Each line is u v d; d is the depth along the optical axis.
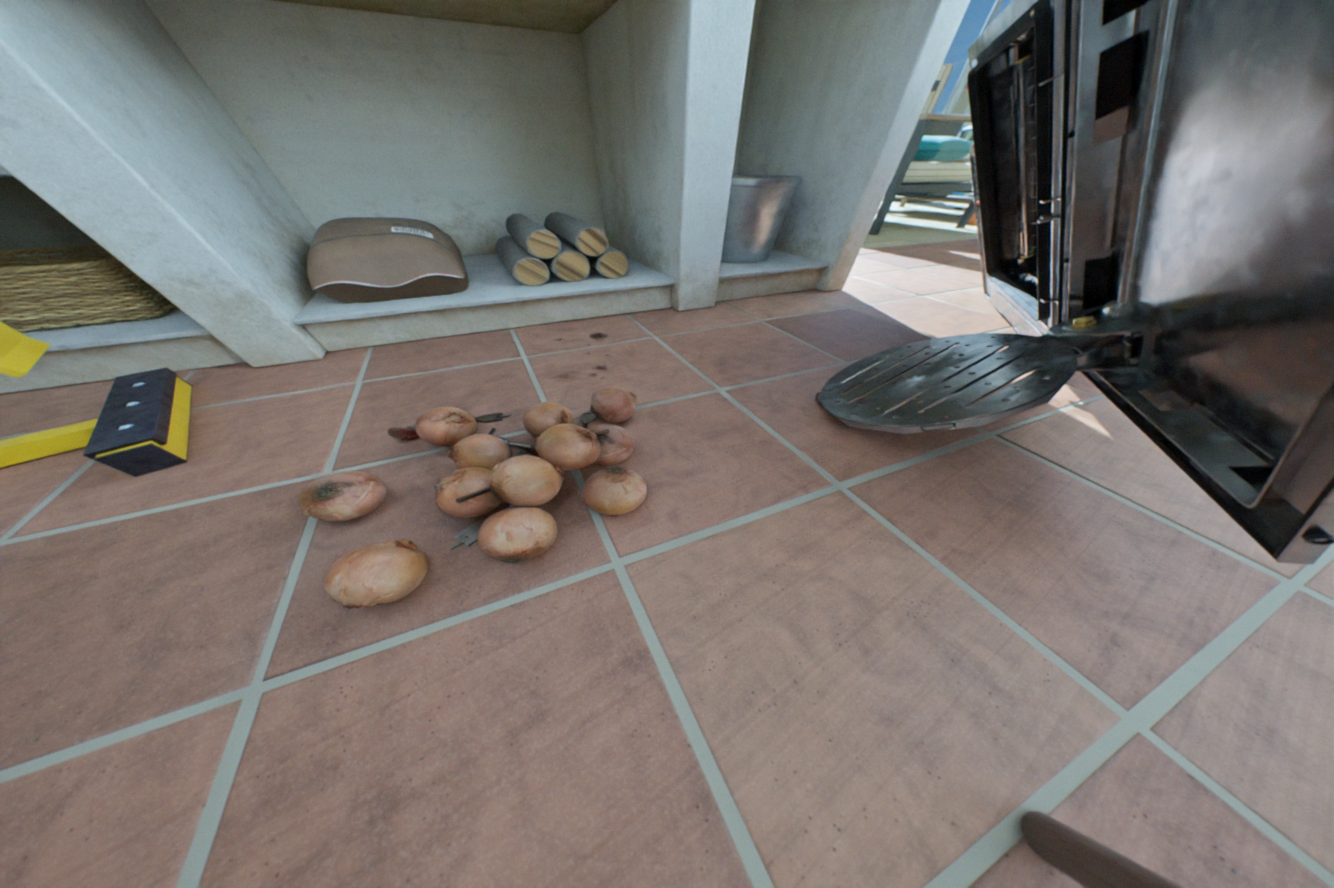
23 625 0.323
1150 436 0.427
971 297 1.119
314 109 0.838
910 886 0.208
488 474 0.403
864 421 0.506
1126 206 0.422
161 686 0.286
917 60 0.734
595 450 0.411
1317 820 0.230
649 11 0.642
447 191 1.039
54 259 0.716
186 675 0.292
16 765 0.250
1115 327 0.474
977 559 0.381
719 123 0.690
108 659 0.301
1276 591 0.354
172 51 0.685
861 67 0.825
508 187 1.084
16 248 0.834
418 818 0.229
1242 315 0.324
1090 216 0.465
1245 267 0.310
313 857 0.217
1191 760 0.253
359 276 0.738
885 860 0.216
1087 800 0.236
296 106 0.826
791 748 0.257
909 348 0.625
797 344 0.826
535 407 0.498
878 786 0.242
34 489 0.456
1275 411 0.317
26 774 0.246
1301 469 0.267
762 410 0.607
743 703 0.279
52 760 0.252
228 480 0.470
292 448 0.523
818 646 0.312
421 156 0.964
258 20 0.727
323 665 0.300
